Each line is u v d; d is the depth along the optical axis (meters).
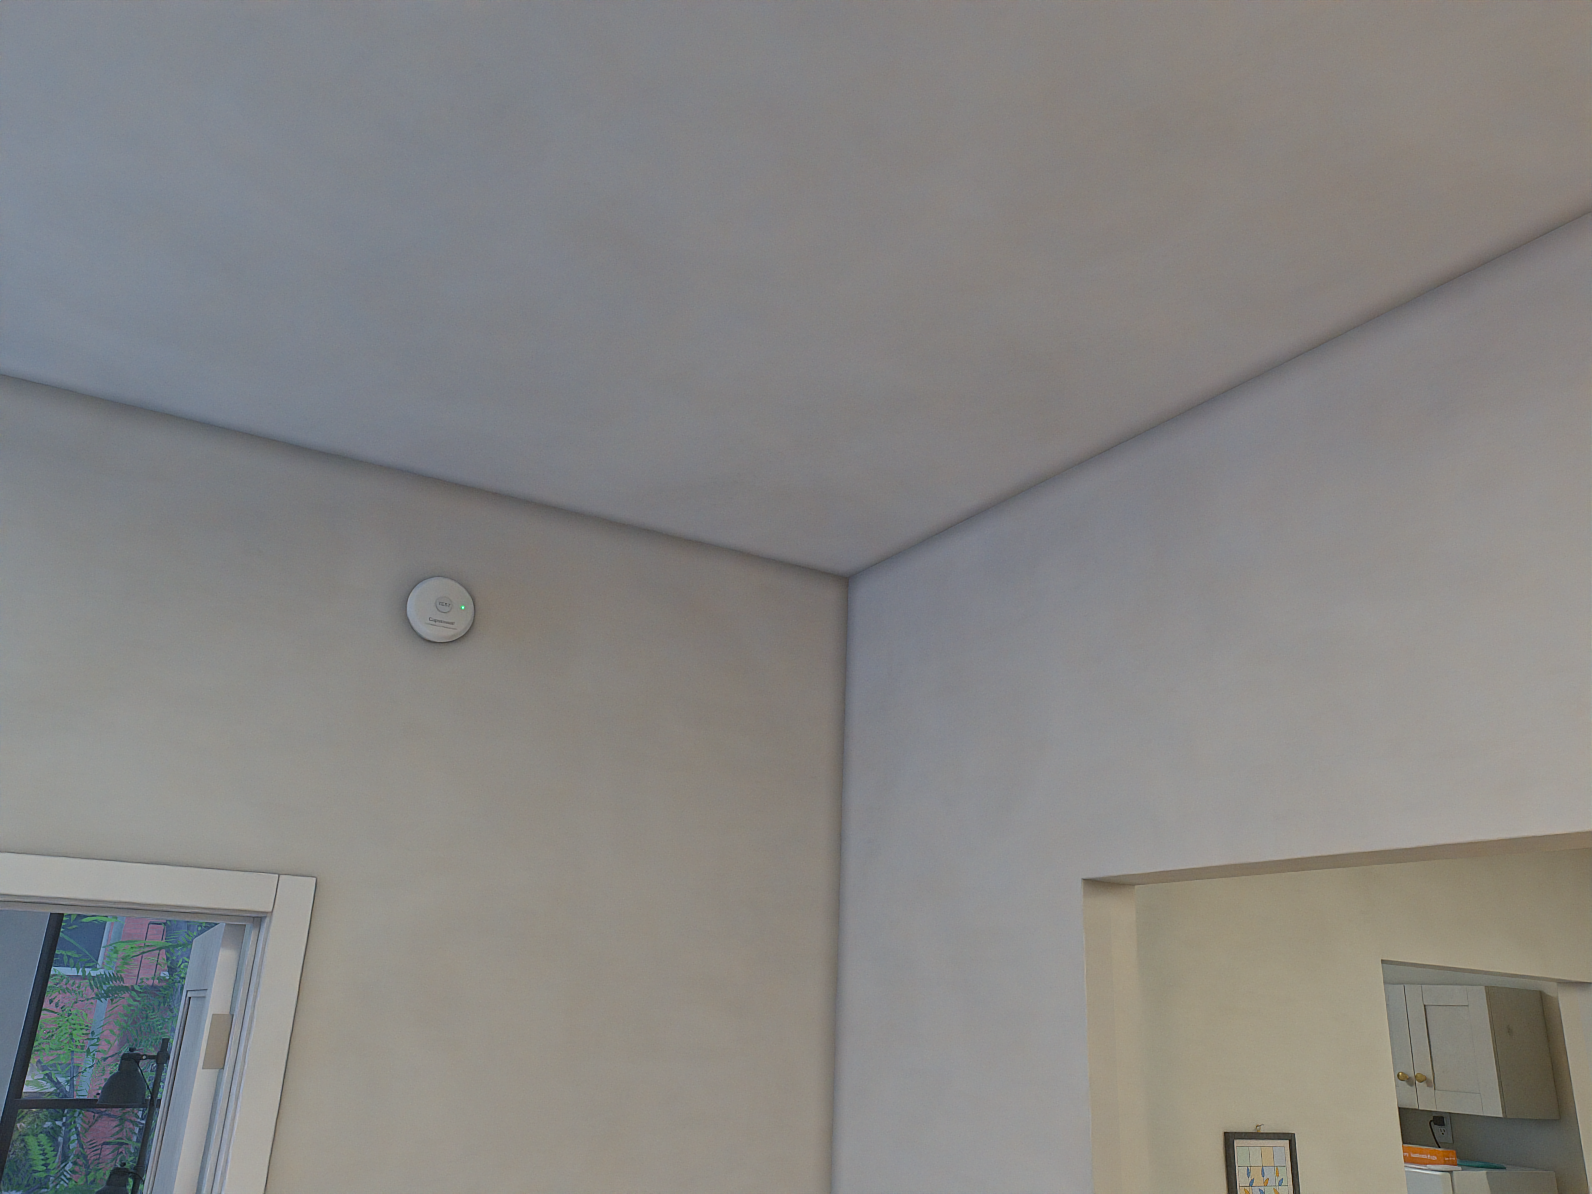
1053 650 2.274
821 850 2.732
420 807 2.331
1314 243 1.652
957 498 2.486
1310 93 1.396
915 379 2.038
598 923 2.443
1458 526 1.639
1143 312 1.823
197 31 1.383
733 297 1.830
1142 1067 2.063
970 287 1.780
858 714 2.802
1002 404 2.106
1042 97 1.416
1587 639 1.473
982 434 2.215
